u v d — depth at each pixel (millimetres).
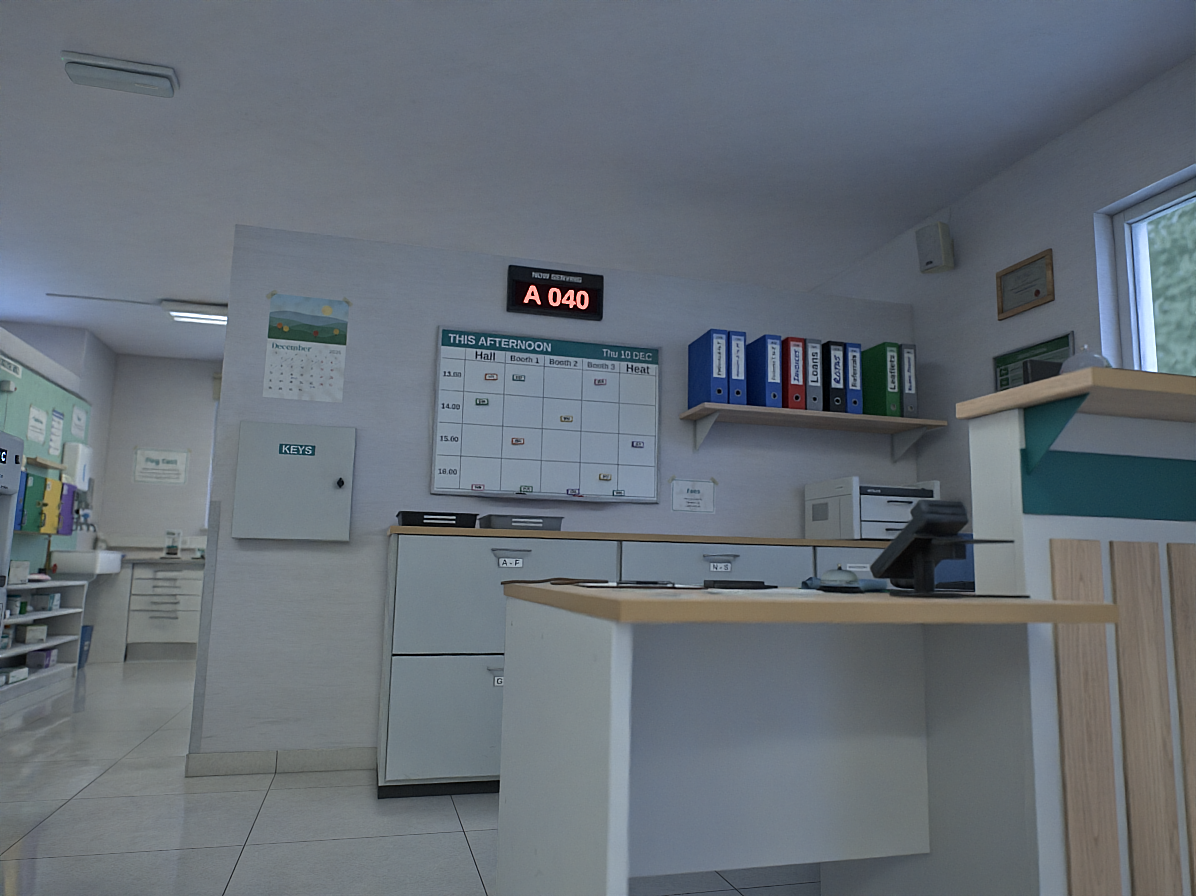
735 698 1522
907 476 4057
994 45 2765
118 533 6976
